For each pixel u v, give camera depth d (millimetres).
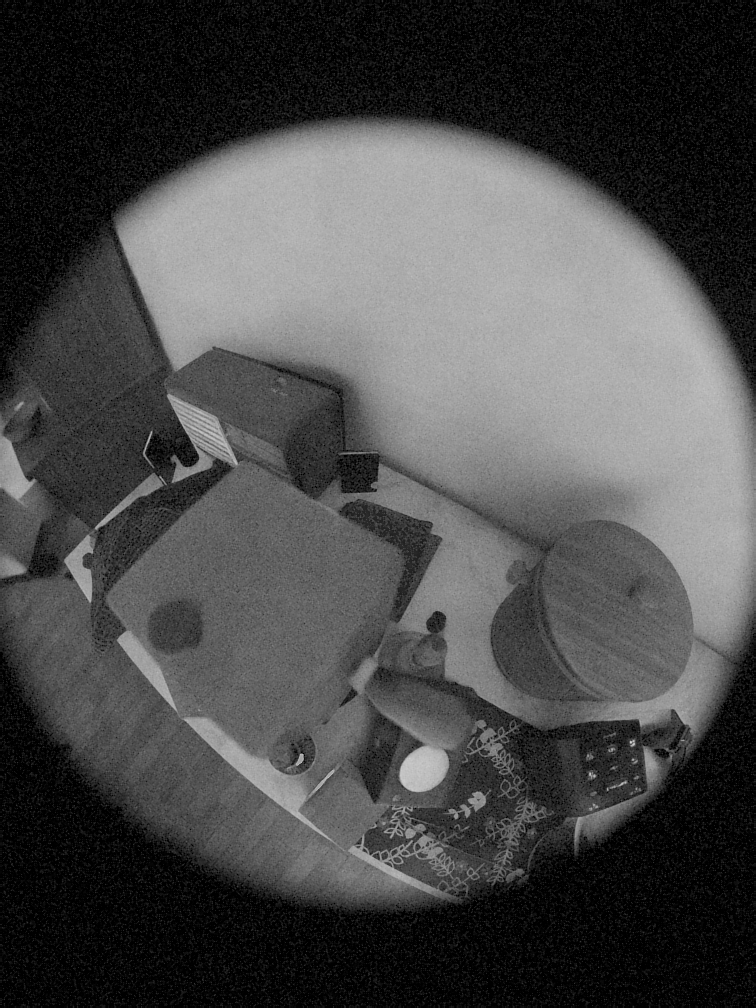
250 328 487
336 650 127
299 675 119
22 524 1158
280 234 321
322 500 486
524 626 277
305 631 129
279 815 830
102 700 975
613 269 184
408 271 288
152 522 415
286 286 383
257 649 124
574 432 315
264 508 162
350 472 452
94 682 1009
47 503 1491
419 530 441
